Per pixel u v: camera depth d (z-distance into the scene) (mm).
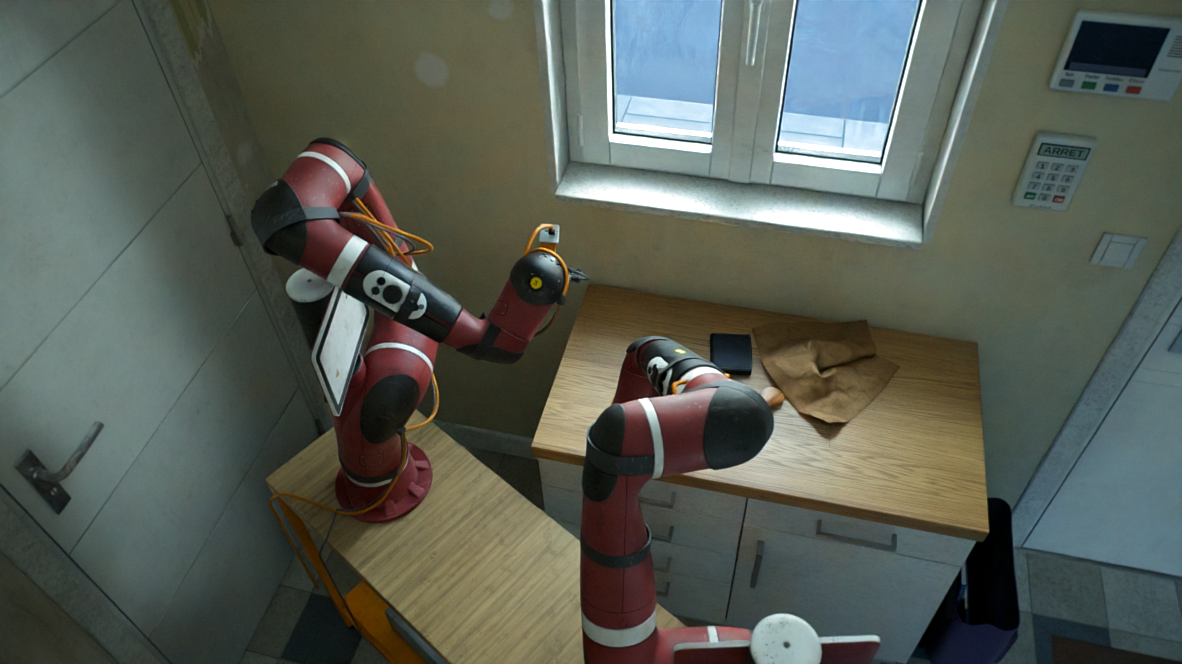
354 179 1509
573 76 1905
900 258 1914
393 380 1639
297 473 1945
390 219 1625
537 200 2053
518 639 1670
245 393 2246
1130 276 1801
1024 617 2428
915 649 2379
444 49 1815
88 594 1778
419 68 1865
